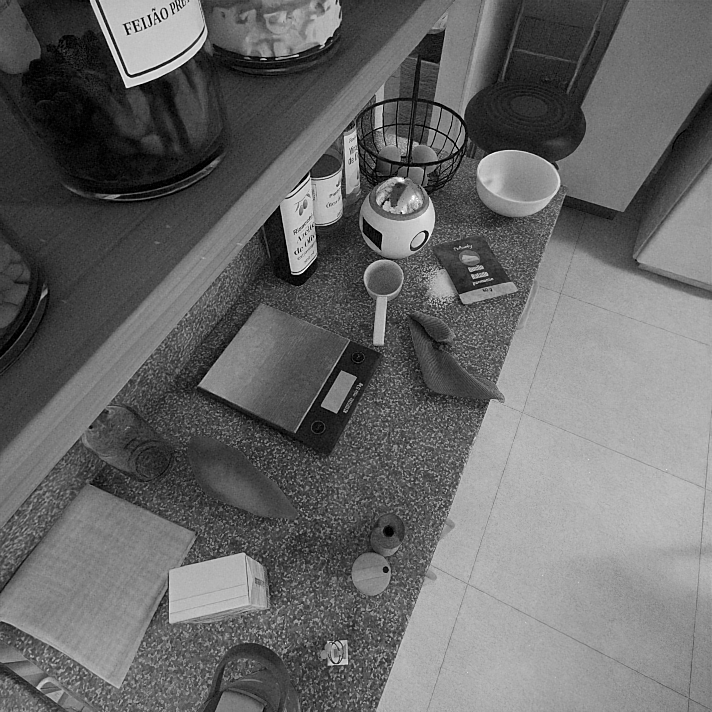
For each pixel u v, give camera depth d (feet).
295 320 2.083
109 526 1.645
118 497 1.706
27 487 0.499
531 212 2.399
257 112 0.776
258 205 0.704
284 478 1.761
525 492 4.671
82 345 0.524
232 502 1.596
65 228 0.624
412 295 2.248
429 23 1.079
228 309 2.171
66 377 0.502
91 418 0.549
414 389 1.972
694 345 5.651
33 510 1.519
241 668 1.440
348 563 1.604
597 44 6.122
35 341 0.526
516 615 4.090
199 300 1.931
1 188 0.667
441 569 4.283
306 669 1.441
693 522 4.531
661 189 6.233
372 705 1.394
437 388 1.912
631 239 6.622
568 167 6.272
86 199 0.656
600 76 5.275
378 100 2.935
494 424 5.066
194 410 1.909
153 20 0.494
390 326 2.148
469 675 3.852
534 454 4.887
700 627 4.054
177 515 1.685
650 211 6.314
